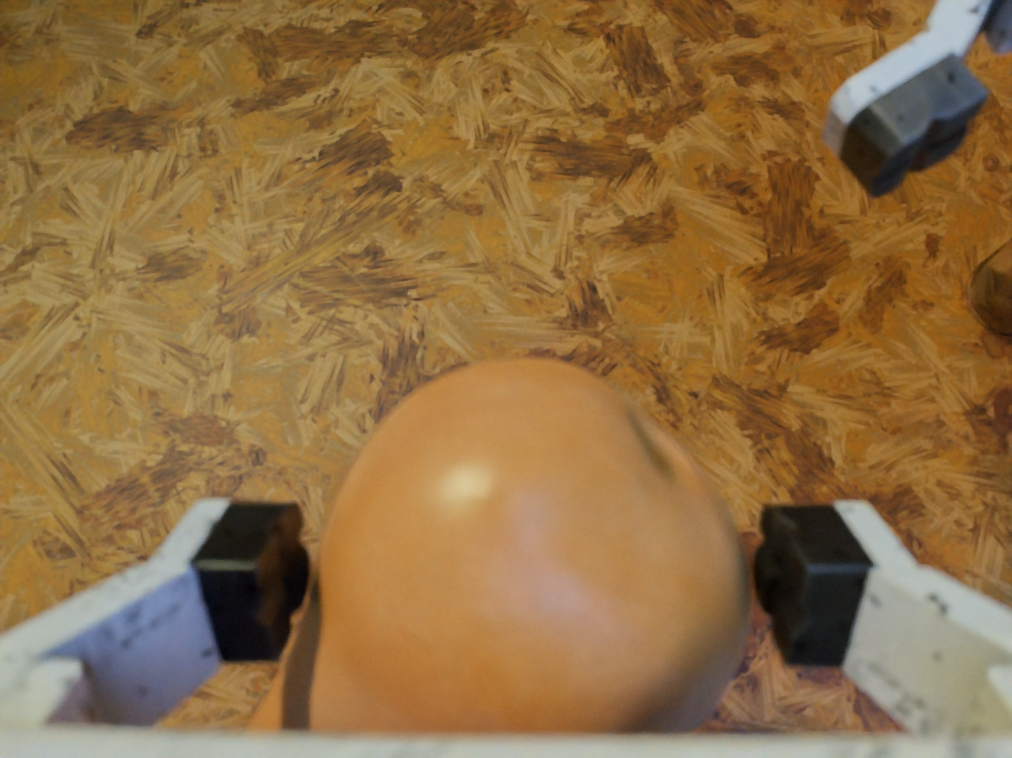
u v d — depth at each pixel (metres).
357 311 0.289
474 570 0.079
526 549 0.079
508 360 0.104
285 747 0.053
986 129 0.341
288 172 0.311
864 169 0.111
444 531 0.081
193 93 0.325
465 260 0.300
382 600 0.083
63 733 0.054
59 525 0.253
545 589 0.078
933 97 0.101
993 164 0.333
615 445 0.089
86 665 0.075
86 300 0.285
